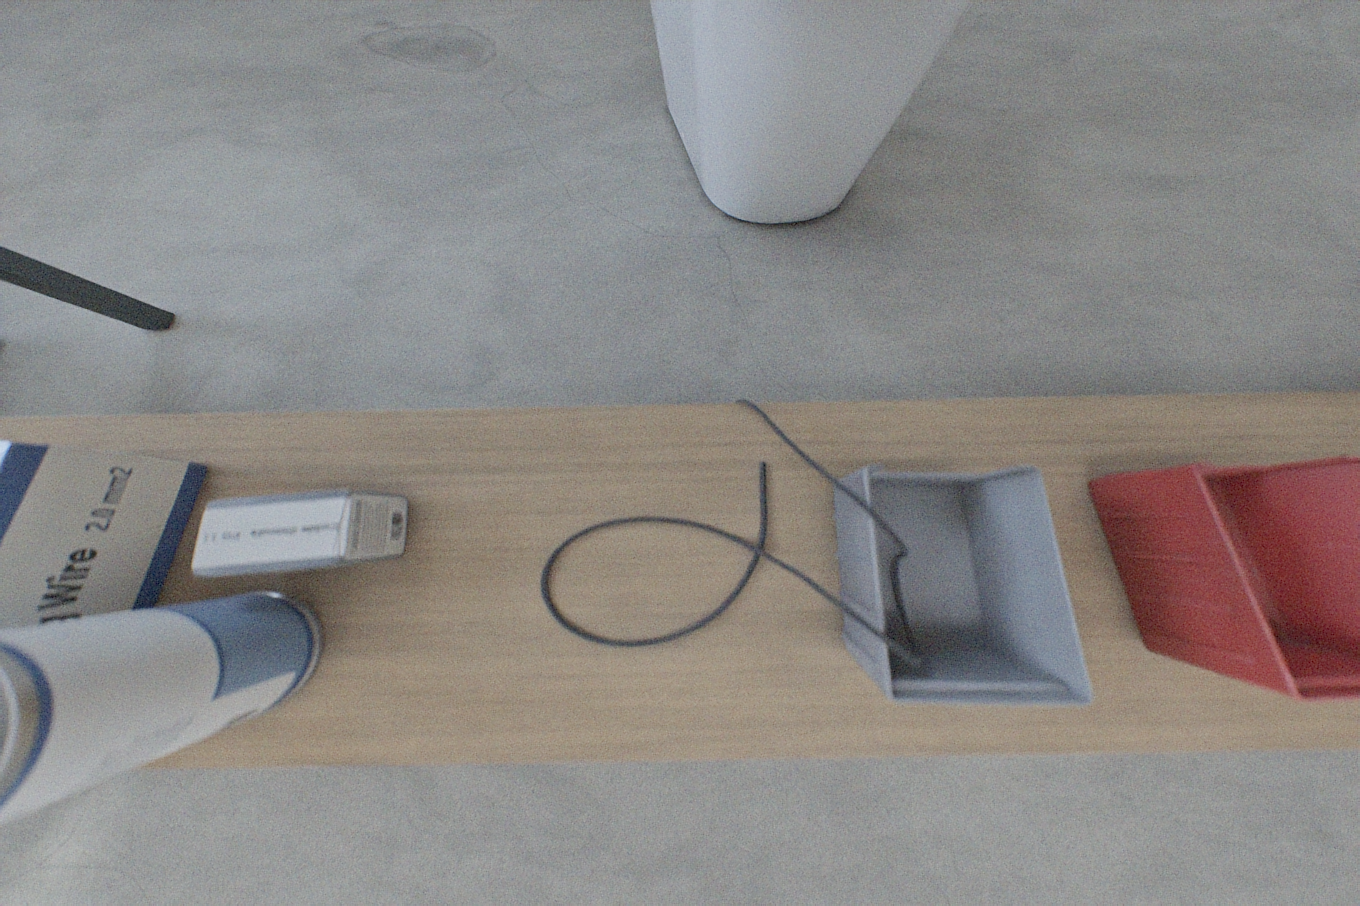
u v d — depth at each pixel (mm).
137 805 418
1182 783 416
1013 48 744
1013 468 241
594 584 288
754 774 422
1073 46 744
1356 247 609
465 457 316
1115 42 747
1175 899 389
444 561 294
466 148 683
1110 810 410
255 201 653
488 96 719
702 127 513
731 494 306
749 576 285
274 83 733
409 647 277
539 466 314
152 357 571
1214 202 636
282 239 630
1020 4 780
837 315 582
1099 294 588
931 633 273
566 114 704
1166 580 254
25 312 595
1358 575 239
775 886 395
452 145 685
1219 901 389
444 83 729
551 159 674
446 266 612
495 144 685
